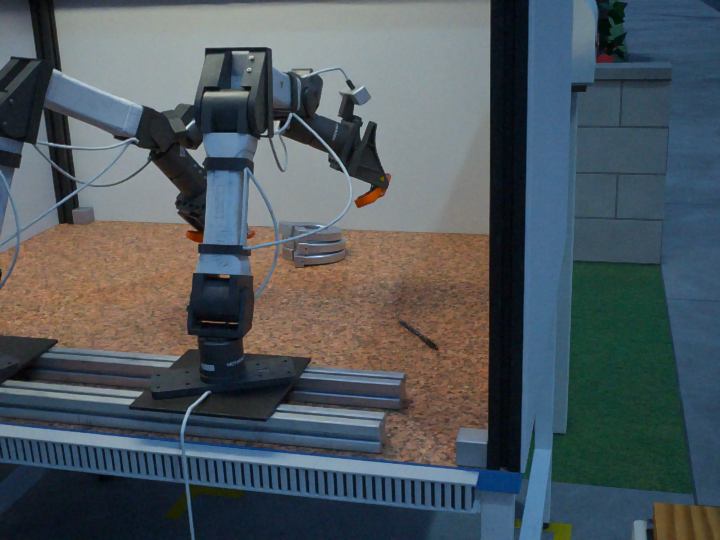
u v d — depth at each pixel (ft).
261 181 7.326
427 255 6.588
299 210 7.324
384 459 3.962
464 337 5.175
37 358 4.802
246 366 4.460
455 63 6.679
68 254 6.920
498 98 3.375
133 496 8.173
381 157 7.028
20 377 4.872
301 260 6.416
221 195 4.264
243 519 7.782
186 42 7.124
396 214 7.139
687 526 3.068
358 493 3.924
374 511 7.827
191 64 7.169
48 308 5.846
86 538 7.593
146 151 7.490
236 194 4.265
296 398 4.496
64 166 7.565
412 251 6.688
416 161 6.972
